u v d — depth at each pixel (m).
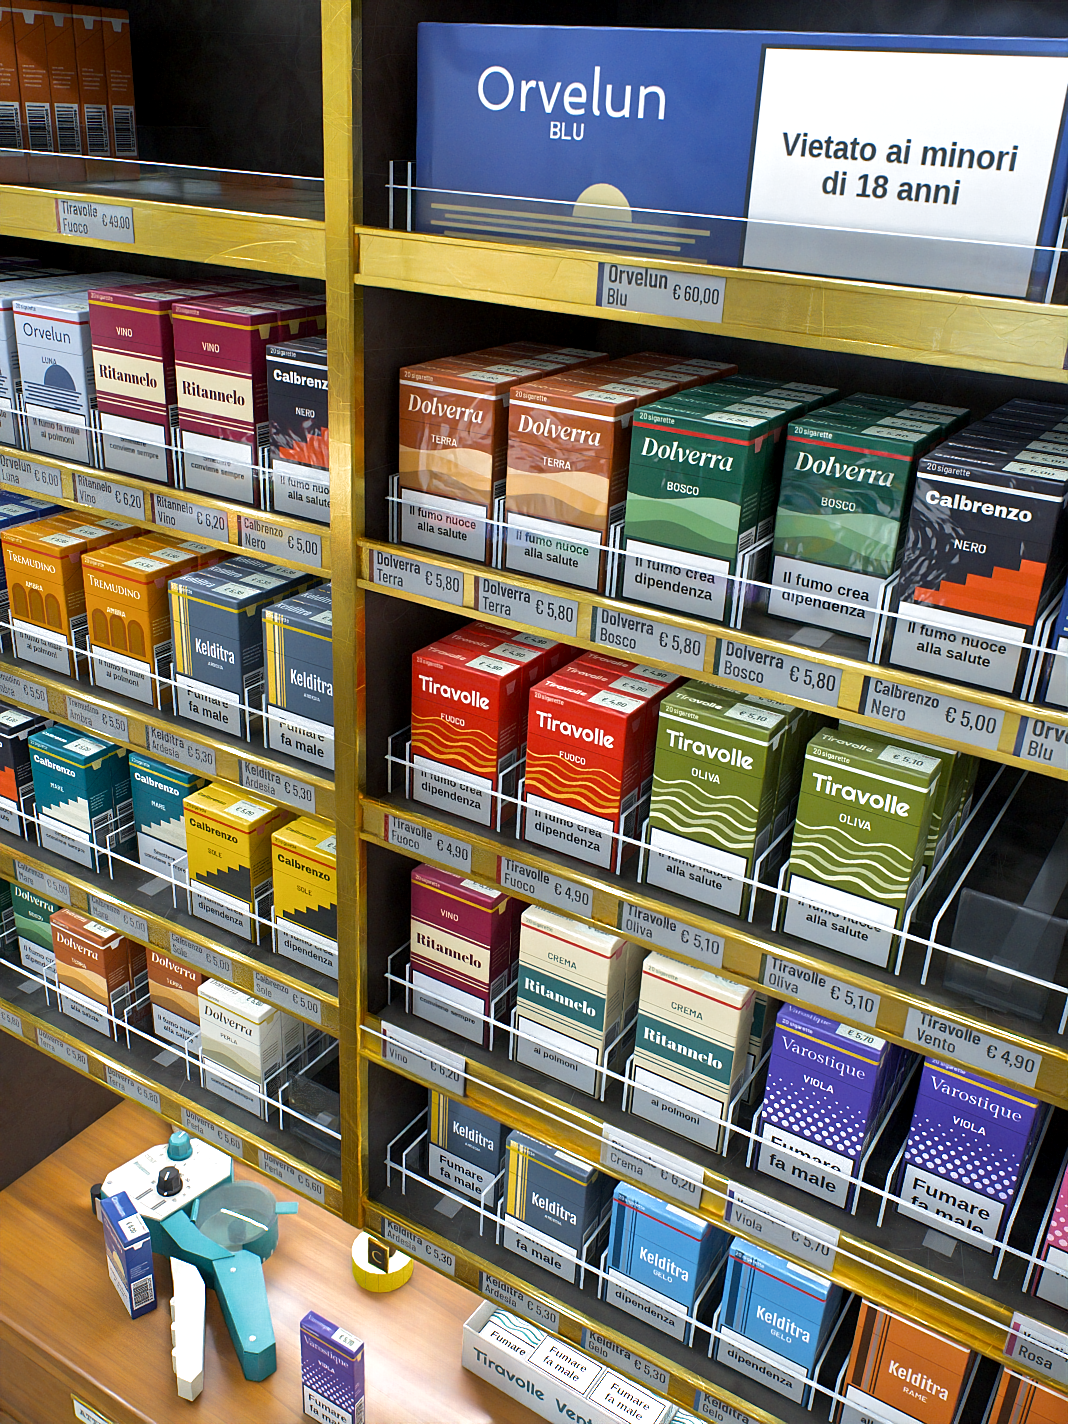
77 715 0.811
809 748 0.576
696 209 0.524
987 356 0.461
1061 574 0.544
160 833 0.882
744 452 0.546
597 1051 0.706
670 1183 0.675
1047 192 0.457
